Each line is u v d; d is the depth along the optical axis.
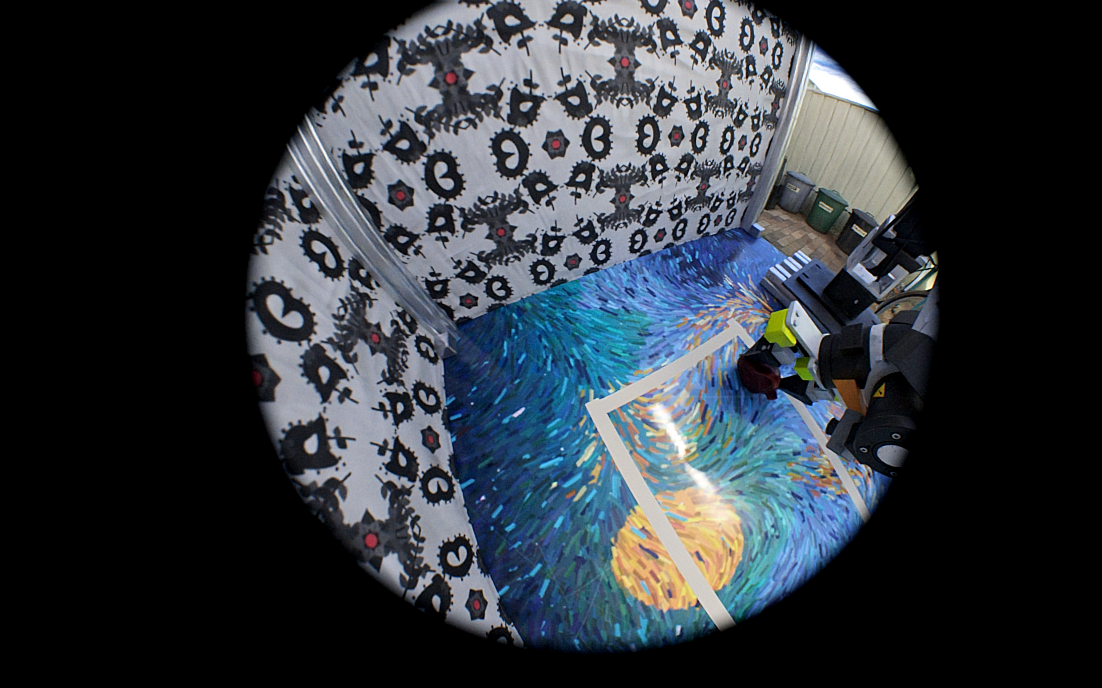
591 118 0.184
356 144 0.096
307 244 0.084
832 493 0.120
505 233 0.250
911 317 0.058
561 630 0.075
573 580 0.115
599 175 0.244
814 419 0.186
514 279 0.311
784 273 0.306
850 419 0.082
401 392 0.164
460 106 0.125
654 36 0.121
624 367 0.265
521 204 0.232
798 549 0.093
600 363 0.271
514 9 0.073
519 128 0.166
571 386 0.253
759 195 0.385
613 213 0.299
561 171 0.221
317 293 0.092
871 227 1.183
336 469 0.061
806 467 0.152
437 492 0.138
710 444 0.196
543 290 0.356
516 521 0.155
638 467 0.190
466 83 0.112
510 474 0.188
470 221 0.216
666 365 0.263
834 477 0.131
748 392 0.227
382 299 0.181
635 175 0.263
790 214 2.140
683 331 0.293
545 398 0.245
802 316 0.137
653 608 0.089
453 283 0.264
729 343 0.275
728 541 0.125
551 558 0.131
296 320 0.069
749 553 0.110
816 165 1.716
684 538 0.136
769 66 0.158
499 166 0.187
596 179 0.247
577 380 0.258
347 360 0.110
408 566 0.059
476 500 0.166
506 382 0.258
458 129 0.140
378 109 0.088
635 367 0.265
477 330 0.312
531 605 0.094
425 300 0.247
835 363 0.113
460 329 0.314
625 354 0.277
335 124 0.072
